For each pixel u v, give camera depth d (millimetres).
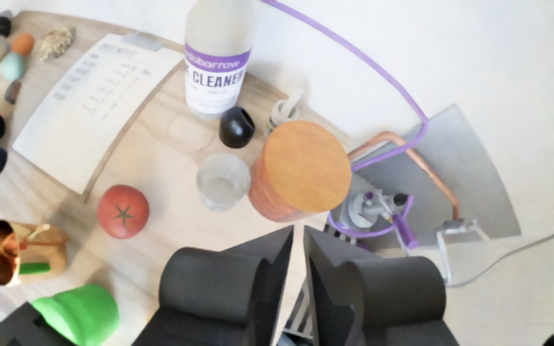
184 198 262
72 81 220
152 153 257
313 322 71
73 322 112
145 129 259
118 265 217
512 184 233
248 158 301
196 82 214
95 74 237
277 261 61
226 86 227
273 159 205
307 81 310
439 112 232
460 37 127
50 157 197
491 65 125
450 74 176
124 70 256
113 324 181
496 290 343
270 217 276
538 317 186
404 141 302
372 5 154
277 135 212
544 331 152
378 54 212
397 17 153
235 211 280
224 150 291
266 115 325
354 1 159
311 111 358
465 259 493
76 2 197
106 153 232
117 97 246
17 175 173
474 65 142
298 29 227
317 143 227
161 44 278
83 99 226
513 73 109
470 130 215
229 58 182
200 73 198
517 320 241
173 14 244
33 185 184
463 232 307
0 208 152
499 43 96
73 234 201
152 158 256
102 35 253
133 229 198
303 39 239
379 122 318
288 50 266
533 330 184
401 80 228
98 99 235
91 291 174
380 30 180
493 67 125
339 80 282
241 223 279
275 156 207
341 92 301
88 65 233
